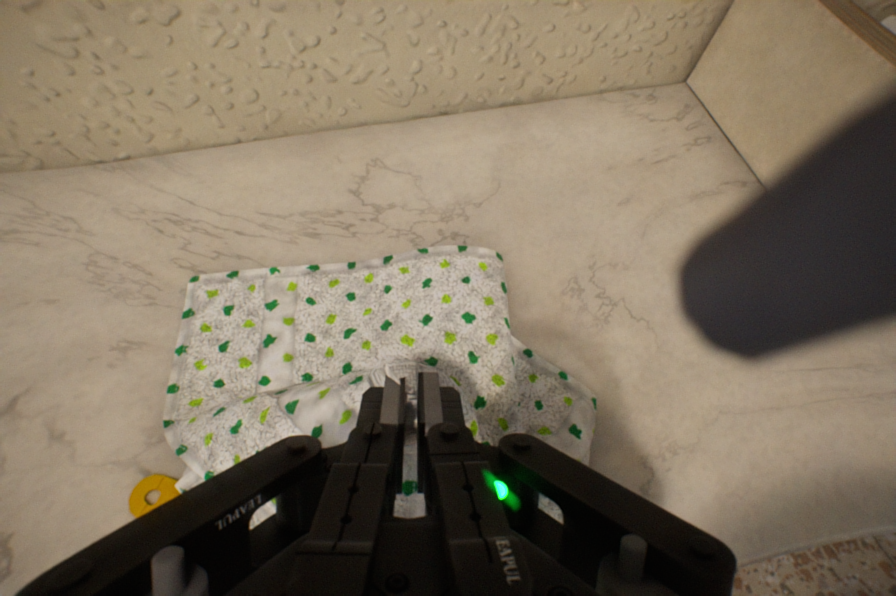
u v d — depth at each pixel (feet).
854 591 3.267
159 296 1.070
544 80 1.378
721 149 1.369
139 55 1.053
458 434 0.462
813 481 0.965
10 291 1.057
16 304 1.044
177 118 1.197
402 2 1.100
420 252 1.087
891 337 1.124
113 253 1.113
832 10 1.089
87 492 0.886
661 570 0.341
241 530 0.371
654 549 0.343
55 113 1.118
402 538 0.344
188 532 0.335
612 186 1.285
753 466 0.972
